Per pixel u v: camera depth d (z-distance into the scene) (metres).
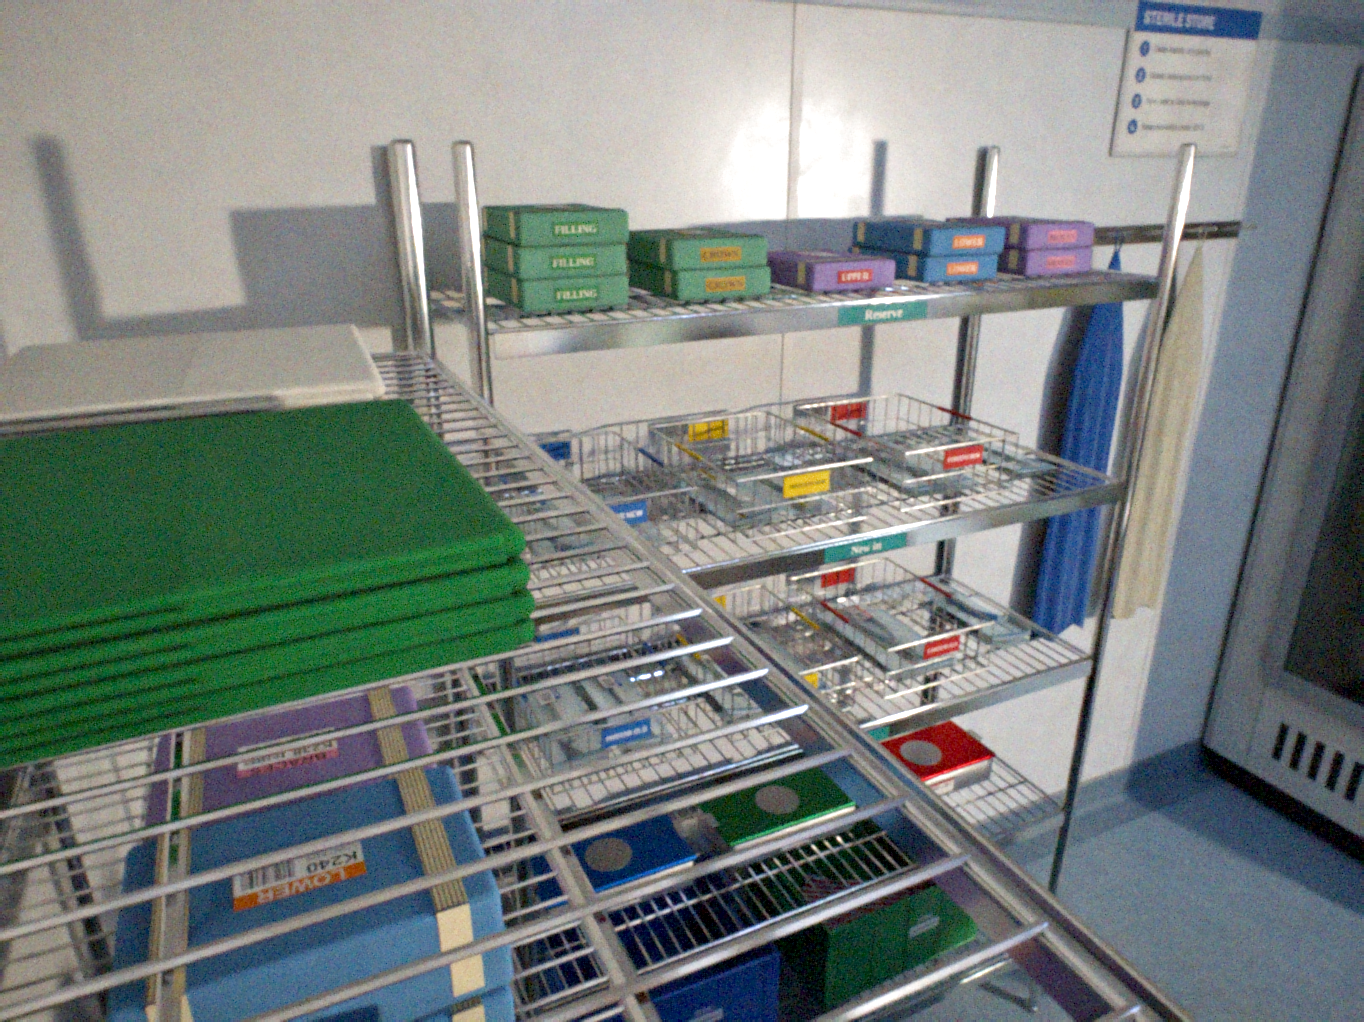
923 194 1.767
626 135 1.488
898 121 1.692
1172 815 2.675
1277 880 2.432
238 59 1.233
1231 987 2.120
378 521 0.363
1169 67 1.916
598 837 1.701
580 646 1.766
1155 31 1.870
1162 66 1.908
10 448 0.458
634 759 0.304
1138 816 2.671
